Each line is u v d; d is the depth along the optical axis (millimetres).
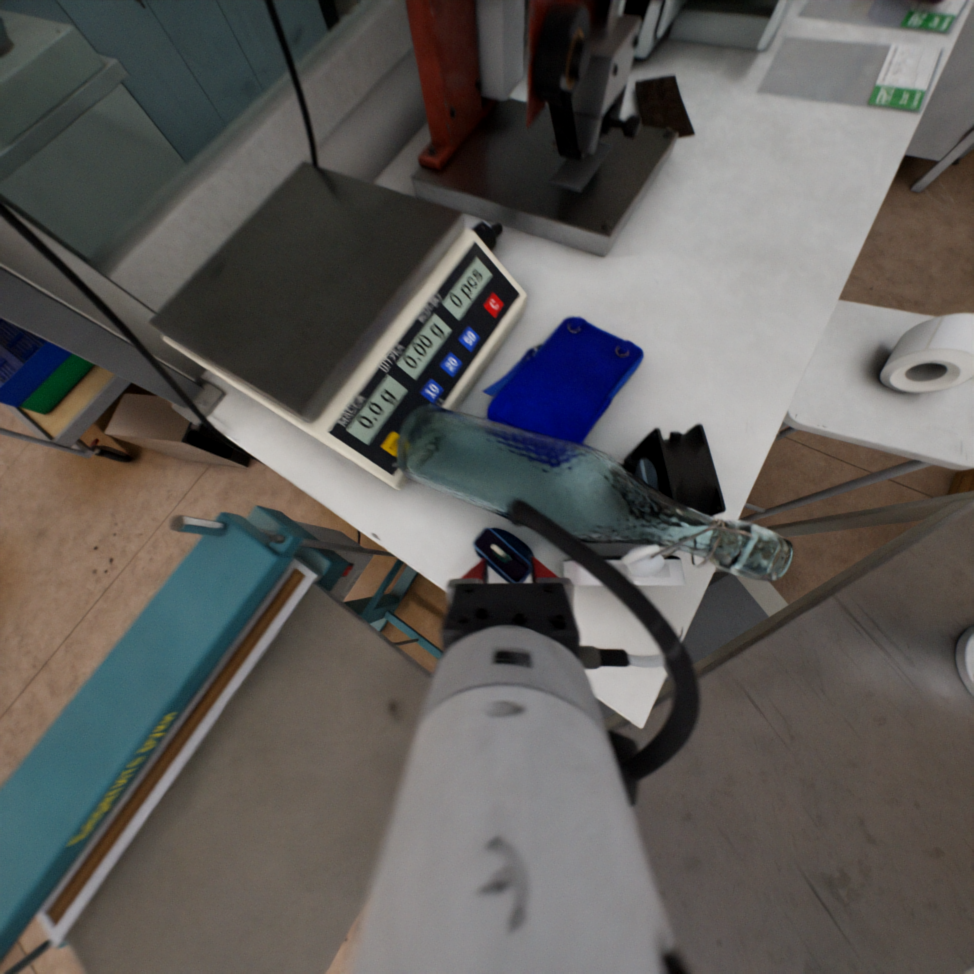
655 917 62
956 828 331
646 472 278
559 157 432
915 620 385
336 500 360
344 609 354
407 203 331
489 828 65
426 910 56
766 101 450
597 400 319
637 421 341
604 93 331
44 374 1233
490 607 167
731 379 341
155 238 351
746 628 779
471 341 342
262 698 338
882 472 628
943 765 346
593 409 317
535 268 418
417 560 329
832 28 476
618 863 64
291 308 309
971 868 322
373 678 329
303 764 315
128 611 1275
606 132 375
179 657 286
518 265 424
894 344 579
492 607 167
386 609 1003
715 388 340
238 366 297
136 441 1211
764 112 445
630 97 490
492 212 438
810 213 387
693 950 331
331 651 342
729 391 337
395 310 304
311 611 358
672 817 363
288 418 299
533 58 289
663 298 380
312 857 293
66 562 1378
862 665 380
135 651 293
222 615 292
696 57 497
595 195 404
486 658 112
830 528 635
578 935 52
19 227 212
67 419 1276
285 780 313
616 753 105
